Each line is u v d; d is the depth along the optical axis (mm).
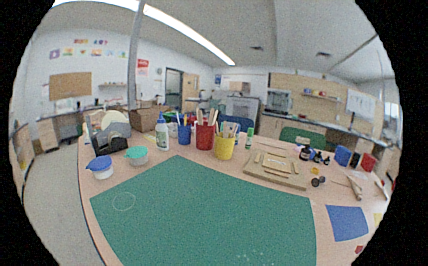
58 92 1214
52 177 611
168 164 306
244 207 179
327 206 135
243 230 134
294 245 89
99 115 1946
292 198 184
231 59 4746
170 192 209
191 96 5155
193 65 5016
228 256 96
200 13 1747
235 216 161
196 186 233
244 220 152
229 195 210
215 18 1906
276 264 71
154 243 105
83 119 1913
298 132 645
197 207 180
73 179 787
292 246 89
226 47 3510
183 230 134
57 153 1086
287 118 1448
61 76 1172
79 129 1686
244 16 1694
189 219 154
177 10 1612
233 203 190
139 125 551
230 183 246
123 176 232
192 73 4839
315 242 77
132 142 431
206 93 6476
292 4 906
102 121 363
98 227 97
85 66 1651
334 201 139
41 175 486
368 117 807
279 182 235
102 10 948
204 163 332
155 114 596
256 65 5033
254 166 301
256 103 1725
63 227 255
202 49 3852
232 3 1350
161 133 365
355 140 856
